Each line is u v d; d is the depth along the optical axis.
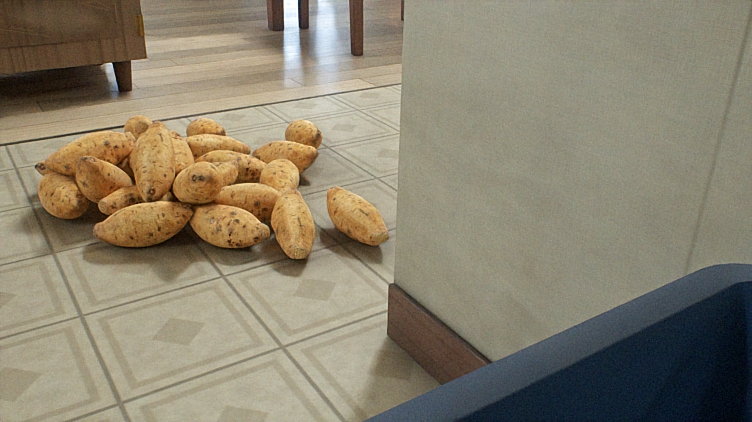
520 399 0.222
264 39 1.909
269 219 0.879
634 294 0.415
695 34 0.345
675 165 0.372
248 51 1.774
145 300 0.728
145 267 0.789
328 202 0.864
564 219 0.450
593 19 0.396
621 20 0.380
